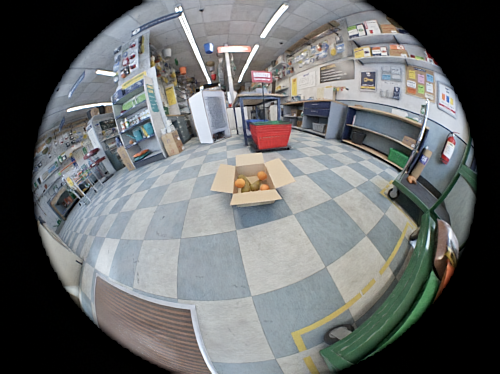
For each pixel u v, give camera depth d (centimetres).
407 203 31.4
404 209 29.5
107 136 121.6
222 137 202.4
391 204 37.4
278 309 15.9
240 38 106.8
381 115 76.3
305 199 55.4
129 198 64.5
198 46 106.9
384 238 24.2
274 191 45.7
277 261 30.9
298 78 206.7
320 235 36.8
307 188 62.9
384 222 30.6
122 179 109.2
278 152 116.7
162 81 140.3
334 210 46.1
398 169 70.7
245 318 13.6
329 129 159.8
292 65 191.4
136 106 84.9
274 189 47.9
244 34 91.0
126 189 79.2
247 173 75.9
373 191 51.0
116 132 160.8
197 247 36.2
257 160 72.4
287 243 36.6
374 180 60.6
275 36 98.2
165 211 53.1
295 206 52.2
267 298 19.7
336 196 53.9
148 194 68.6
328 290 17.7
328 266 25.2
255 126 95.1
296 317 12.2
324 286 19.4
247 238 40.1
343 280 18.7
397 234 21.5
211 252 34.7
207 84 436.8
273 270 28.2
